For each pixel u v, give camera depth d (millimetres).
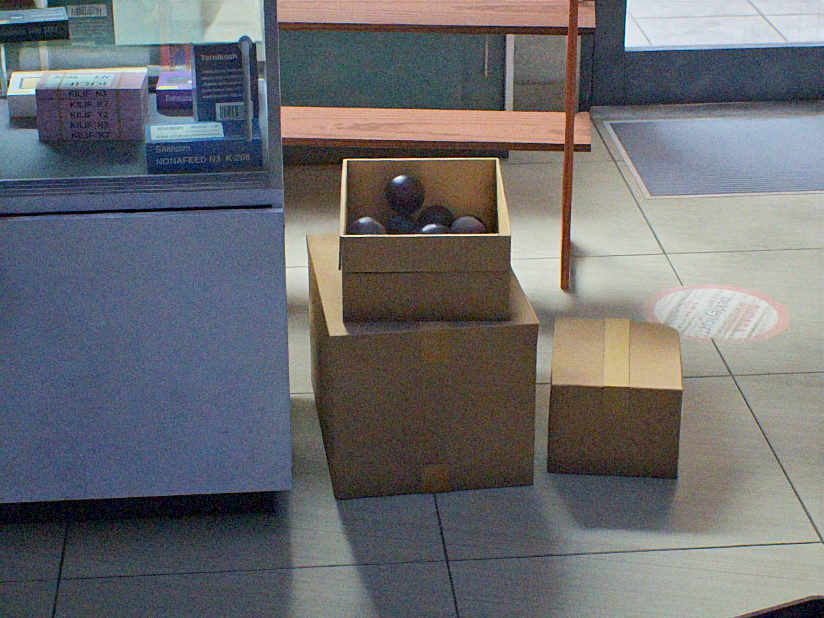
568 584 2874
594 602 2828
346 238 2968
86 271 2786
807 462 3223
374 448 3080
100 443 2904
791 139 4758
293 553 2957
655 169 4558
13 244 2758
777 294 3875
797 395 3454
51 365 2843
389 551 2962
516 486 3150
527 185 4464
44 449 2900
